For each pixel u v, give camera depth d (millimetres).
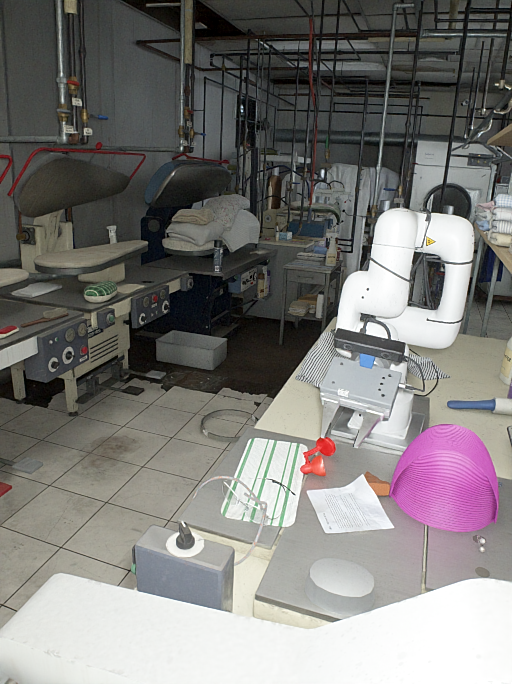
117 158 4370
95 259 2743
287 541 801
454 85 7009
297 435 1226
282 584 715
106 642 493
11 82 3145
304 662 455
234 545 838
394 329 982
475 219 6572
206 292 4246
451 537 823
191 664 464
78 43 3661
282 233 5050
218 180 4477
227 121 6473
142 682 448
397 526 846
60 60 2056
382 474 993
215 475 965
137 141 4618
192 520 838
